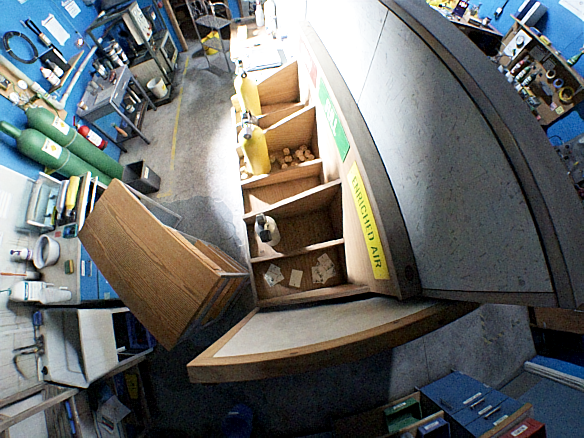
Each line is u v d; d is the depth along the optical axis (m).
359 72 0.486
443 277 0.330
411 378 1.517
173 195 2.114
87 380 0.784
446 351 1.576
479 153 0.215
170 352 1.612
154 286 0.899
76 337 1.084
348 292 0.636
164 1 2.038
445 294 0.324
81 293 0.989
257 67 1.389
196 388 1.507
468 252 0.263
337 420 1.337
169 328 0.838
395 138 0.418
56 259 0.986
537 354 1.410
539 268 0.144
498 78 0.194
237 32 1.708
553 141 1.411
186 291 0.897
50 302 0.901
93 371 0.857
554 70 1.128
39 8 0.832
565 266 0.114
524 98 1.480
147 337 1.537
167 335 0.826
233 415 1.268
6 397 0.486
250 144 0.794
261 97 1.157
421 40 0.245
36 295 0.832
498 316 1.637
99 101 1.530
